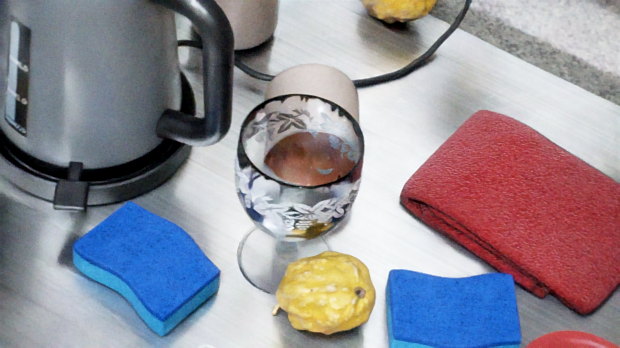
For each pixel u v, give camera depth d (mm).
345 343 1181
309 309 1147
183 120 1220
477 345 1161
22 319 1163
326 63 1377
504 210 1259
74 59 1146
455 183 1270
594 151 1342
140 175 1239
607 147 1347
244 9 1329
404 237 1256
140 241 1190
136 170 1252
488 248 1242
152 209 1246
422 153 1319
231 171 1282
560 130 1354
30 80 1173
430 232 1262
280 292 1166
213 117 1183
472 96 1370
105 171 1230
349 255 1167
